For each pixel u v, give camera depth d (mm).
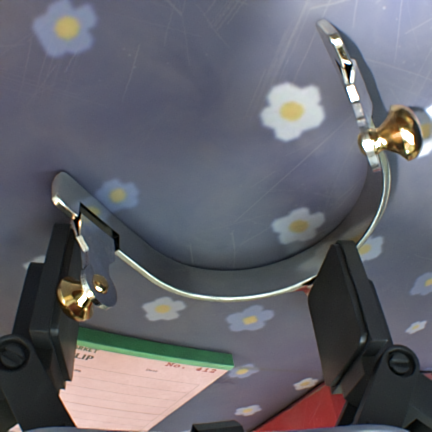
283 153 131
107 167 126
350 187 145
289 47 107
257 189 140
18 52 96
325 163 136
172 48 103
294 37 105
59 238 123
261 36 104
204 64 107
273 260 166
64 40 97
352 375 121
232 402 262
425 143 135
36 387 92
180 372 208
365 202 143
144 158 125
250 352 216
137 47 101
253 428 309
